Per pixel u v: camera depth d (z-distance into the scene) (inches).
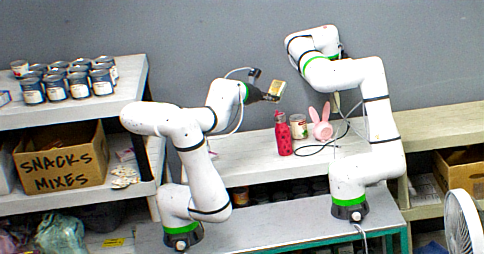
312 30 136.22
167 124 106.87
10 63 132.45
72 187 127.69
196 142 108.63
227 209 116.65
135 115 108.64
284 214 128.73
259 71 130.59
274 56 145.99
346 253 154.90
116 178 130.34
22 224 140.83
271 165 137.32
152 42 141.00
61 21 136.64
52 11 135.60
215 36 142.38
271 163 138.03
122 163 135.40
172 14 139.23
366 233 122.87
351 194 123.79
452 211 115.54
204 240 123.26
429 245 164.28
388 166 124.03
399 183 147.00
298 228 124.42
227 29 142.13
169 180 151.22
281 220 127.06
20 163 124.17
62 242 130.62
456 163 161.60
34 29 136.52
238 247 120.68
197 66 144.46
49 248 130.06
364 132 146.92
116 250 138.28
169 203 118.08
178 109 107.90
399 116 152.43
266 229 124.87
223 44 143.32
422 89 154.16
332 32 136.22
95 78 121.07
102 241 141.50
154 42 141.06
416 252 162.43
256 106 150.09
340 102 152.58
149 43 140.99
